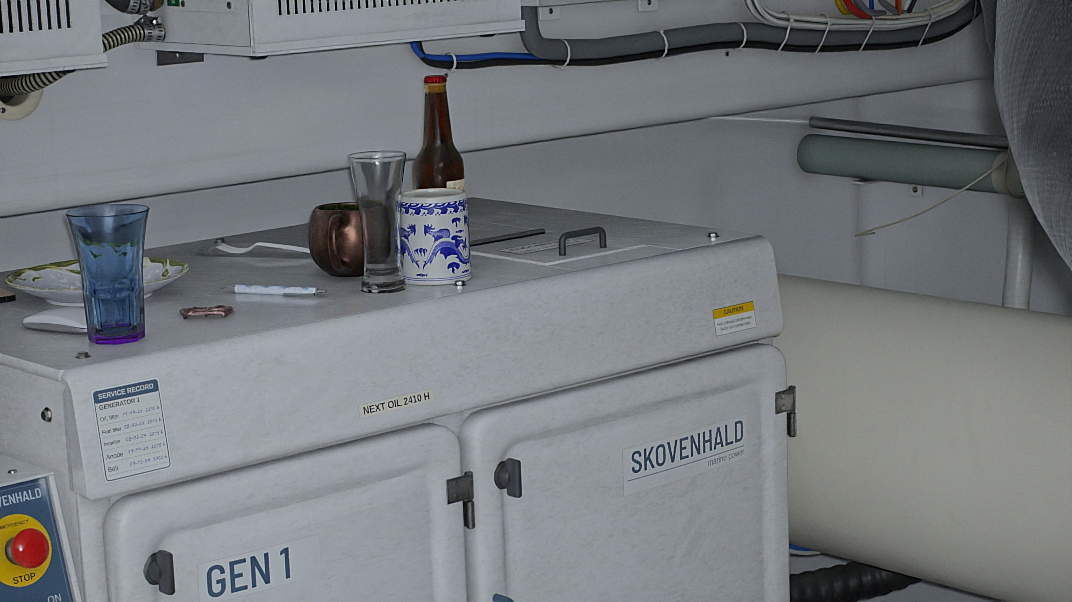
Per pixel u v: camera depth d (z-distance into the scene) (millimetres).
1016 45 1277
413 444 2441
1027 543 2787
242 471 2309
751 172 3999
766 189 4031
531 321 2575
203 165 2809
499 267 2688
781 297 3212
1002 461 2797
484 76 3105
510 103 3143
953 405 2873
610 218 3041
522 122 3163
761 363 2813
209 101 2804
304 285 2614
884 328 3035
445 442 2472
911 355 2965
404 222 2584
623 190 3787
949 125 4021
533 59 3146
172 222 3186
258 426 2322
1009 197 3864
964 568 2912
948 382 2896
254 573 2311
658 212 3851
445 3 2704
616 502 2659
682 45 3322
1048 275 3906
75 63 2367
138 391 2228
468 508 2507
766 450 2847
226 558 2287
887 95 4119
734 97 3452
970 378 2877
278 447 2338
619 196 3783
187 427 2265
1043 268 3912
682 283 2739
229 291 2593
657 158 3833
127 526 2205
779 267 4081
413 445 2441
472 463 2513
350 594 2400
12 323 2446
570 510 2614
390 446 2421
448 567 2498
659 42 3283
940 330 2978
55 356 2262
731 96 3448
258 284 2632
